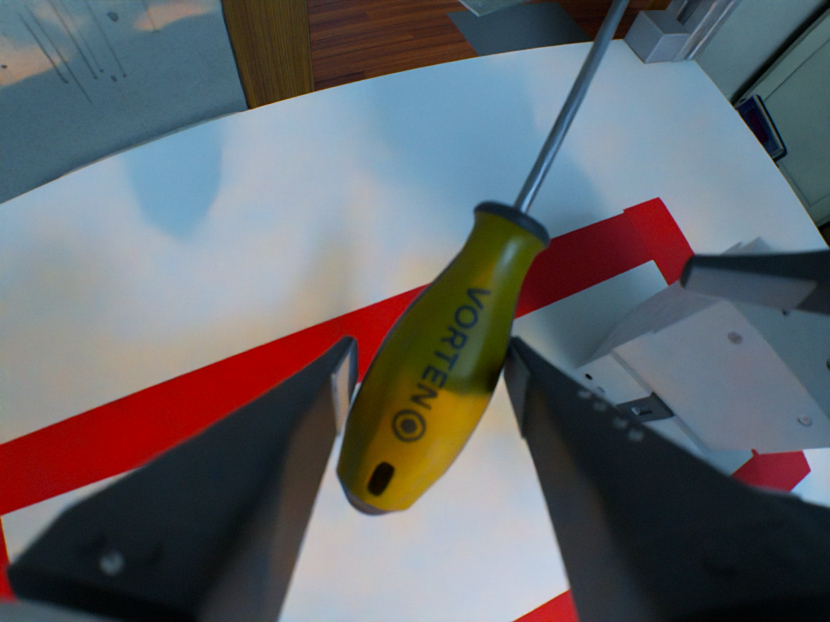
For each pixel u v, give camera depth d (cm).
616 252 27.4
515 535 21.1
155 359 22.0
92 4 43.0
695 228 29.1
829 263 8.6
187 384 21.8
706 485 5.6
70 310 22.2
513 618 19.6
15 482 18.7
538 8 174.7
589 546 6.1
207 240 24.6
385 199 26.8
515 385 12.1
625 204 28.9
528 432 10.7
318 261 24.9
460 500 21.4
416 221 26.5
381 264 25.3
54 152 59.2
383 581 19.7
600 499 5.9
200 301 23.3
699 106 34.1
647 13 32.5
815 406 12.3
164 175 25.8
